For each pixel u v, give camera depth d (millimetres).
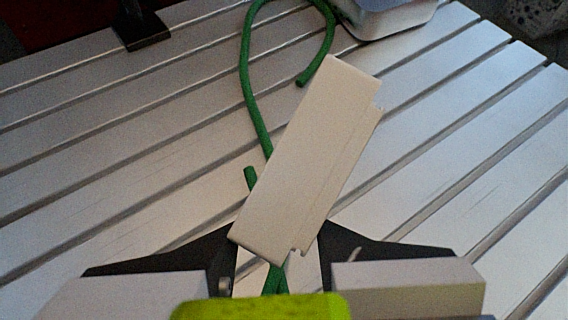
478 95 445
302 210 130
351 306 90
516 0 1775
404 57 479
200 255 113
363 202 358
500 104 438
